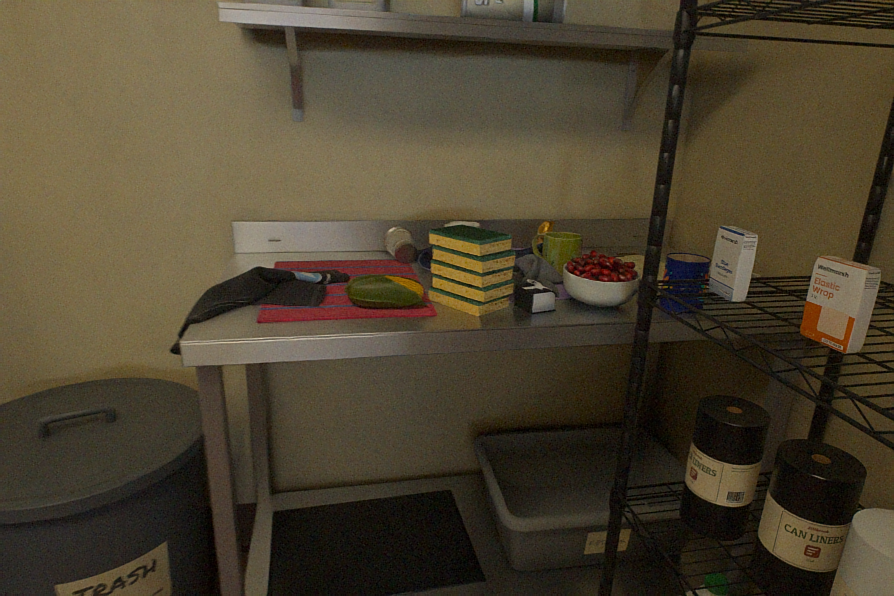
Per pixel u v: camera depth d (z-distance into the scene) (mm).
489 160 1520
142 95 1315
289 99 1379
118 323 1459
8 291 1385
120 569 1119
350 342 958
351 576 1371
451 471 1797
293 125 1398
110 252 1404
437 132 1471
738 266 863
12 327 1412
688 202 1610
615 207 1633
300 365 1591
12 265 1370
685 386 1653
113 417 1242
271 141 1399
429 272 1332
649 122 1576
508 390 1748
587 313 1089
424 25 1129
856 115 1092
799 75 1219
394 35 1353
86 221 1372
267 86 1360
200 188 1400
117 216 1382
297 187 1444
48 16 1234
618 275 1084
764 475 1176
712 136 1500
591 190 1603
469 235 1056
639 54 1509
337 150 1436
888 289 1041
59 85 1277
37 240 1364
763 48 1316
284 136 1402
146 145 1348
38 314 1415
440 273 1099
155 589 1192
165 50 1297
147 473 1088
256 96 1362
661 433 1783
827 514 797
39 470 1076
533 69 1471
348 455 1707
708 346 1545
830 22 905
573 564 1408
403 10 1368
